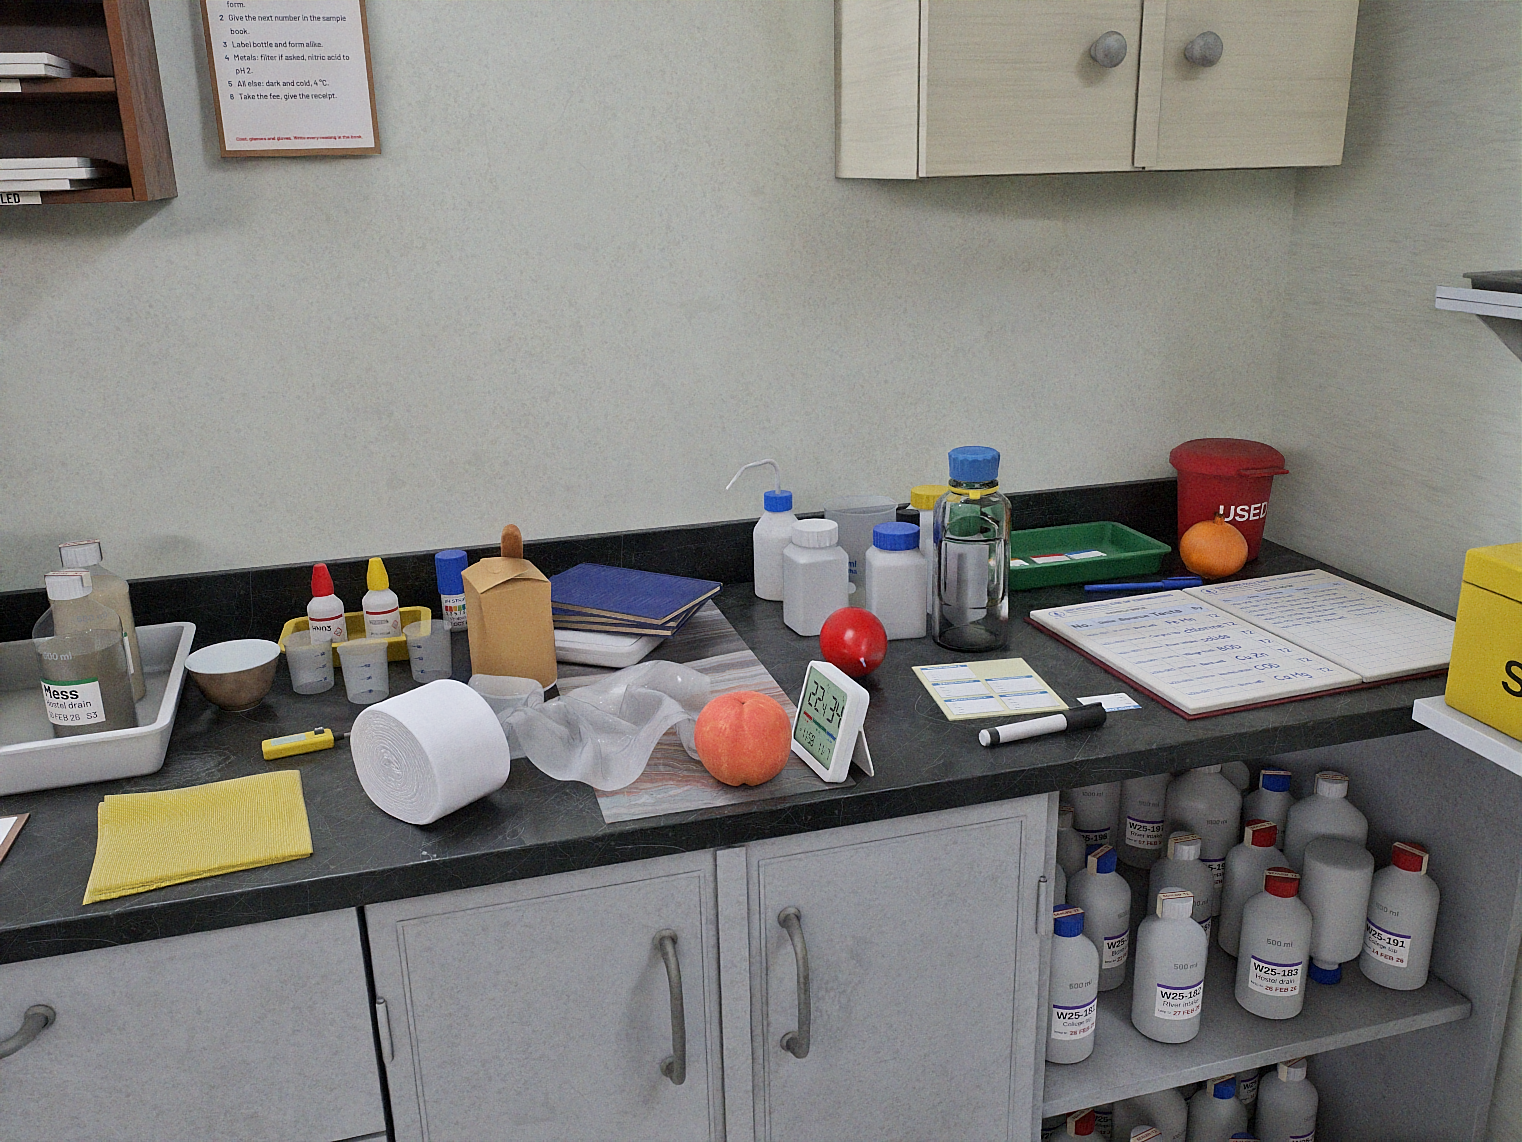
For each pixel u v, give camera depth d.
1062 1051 1.380
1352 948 1.472
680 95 1.464
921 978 1.178
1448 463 1.511
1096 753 1.149
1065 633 1.410
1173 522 1.790
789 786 1.100
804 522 1.451
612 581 1.463
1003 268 1.633
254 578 1.467
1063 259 1.652
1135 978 1.430
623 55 1.435
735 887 1.090
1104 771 1.152
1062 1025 1.370
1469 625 1.143
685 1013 1.118
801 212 1.541
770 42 1.475
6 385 1.359
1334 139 1.406
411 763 1.029
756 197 1.521
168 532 1.445
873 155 1.412
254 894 0.965
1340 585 1.538
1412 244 1.529
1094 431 1.736
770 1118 1.176
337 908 0.987
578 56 1.422
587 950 1.073
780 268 1.553
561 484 1.554
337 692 1.324
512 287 1.473
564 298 1.493
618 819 1.052
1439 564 1.541
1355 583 1.544
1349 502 1.678
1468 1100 1.492
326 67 1.335
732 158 1.500
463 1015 1.058
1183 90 1.341
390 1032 1.044
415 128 1.397
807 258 1.559
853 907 1.135
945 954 1.178
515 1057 1.083
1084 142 1.327
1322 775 1.559
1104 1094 1.351
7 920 0.931
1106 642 1.378
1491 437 1.448
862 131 1.436
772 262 1.548
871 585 1.422
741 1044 1.138
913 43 1.280
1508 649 1.104
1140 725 1.203
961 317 1.636
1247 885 1.526
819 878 1.116
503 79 1.408
